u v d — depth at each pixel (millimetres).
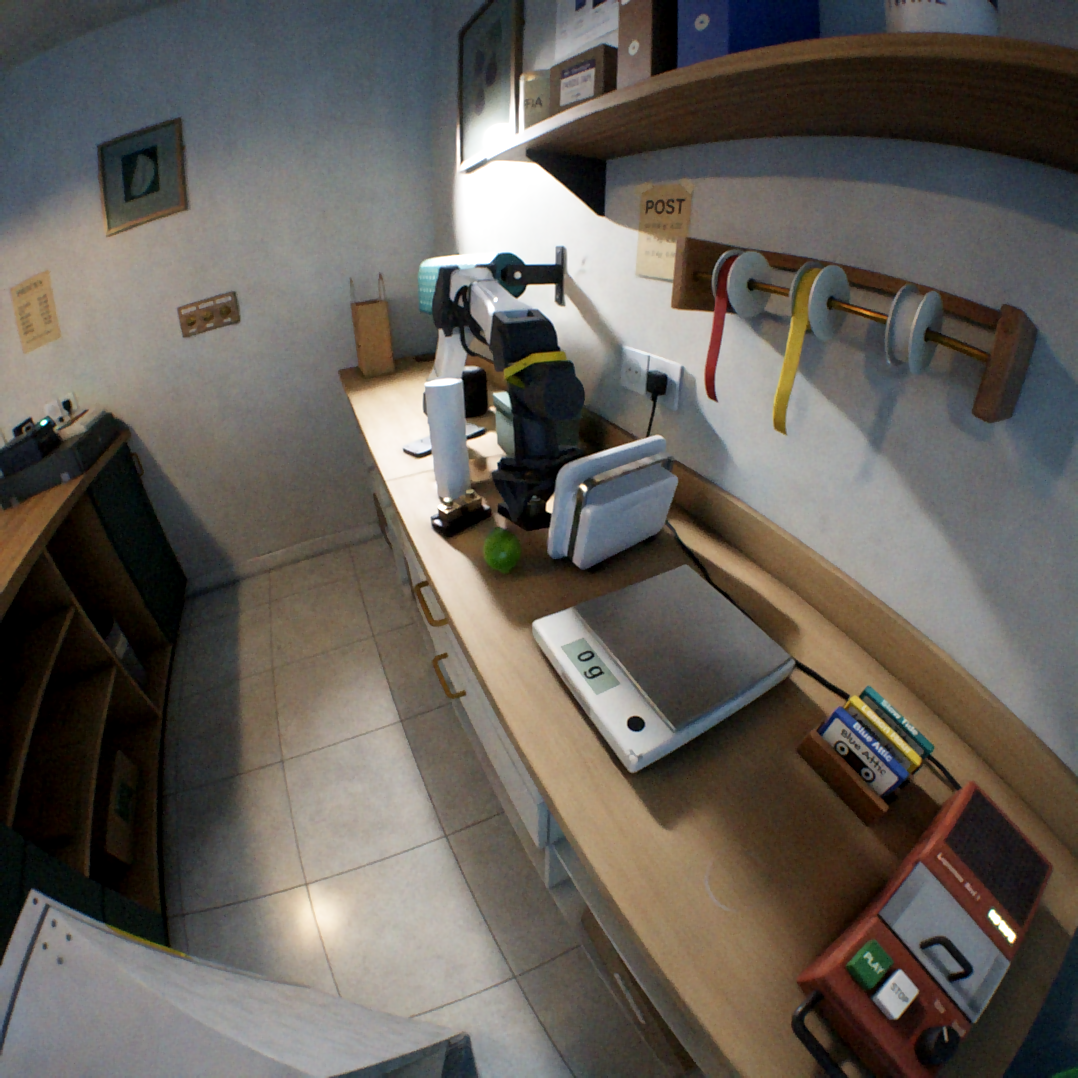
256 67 790
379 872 1044
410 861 1080
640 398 844
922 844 289
